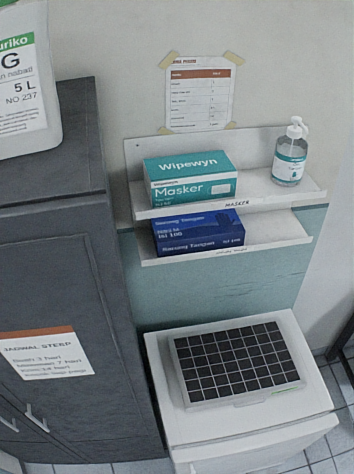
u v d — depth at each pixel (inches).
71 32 27.01
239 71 32.86
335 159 42.70
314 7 28.22
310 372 46.98
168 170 35.22
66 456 55.11
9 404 34.52
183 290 55.04
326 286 62.28
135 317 57.75
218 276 54.24
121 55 29.72
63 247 20.21
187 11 27.58
